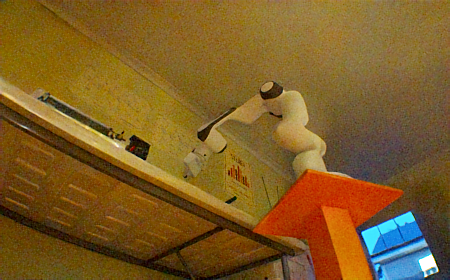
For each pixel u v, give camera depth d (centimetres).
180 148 207.1
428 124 280.1
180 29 201.8
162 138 197.3
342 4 186.5
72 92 154.5
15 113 52.5
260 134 289.8
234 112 121.1
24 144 60.1
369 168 339.8
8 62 127.1
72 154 59.4
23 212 89.1
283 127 87.6
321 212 64.6
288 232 77.8
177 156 198.6
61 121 56.8
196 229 94.2
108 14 189.8
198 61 223.1
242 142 296.4
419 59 218.8
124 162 65.1
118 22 195.2
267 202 266.0
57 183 72.4
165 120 213.4
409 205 318.2
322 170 76.5
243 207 227.4
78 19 189.8
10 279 78.3
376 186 60.5
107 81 185.6
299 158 82.6
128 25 197.5
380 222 337.6
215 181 217.8
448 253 251.4
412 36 202.6
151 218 87.7
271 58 221.9
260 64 226.0
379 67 227.0
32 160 66.0
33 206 85.2
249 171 274.8
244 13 193.3
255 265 117.9
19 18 147.8
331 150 311.4
